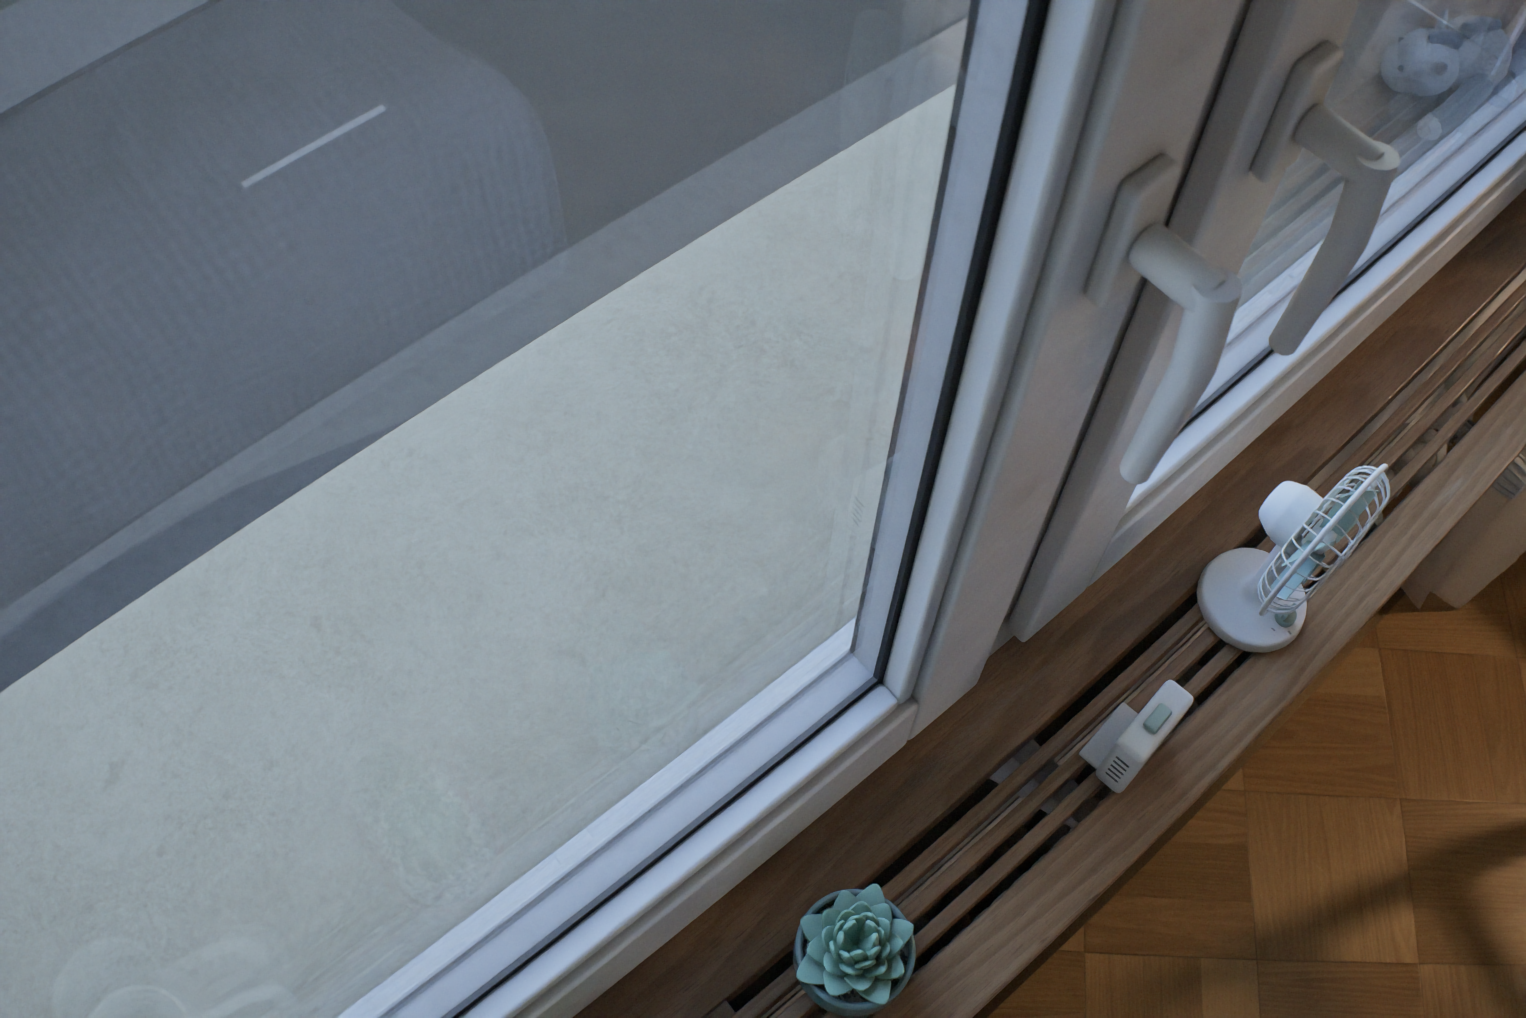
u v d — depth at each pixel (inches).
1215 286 19.80
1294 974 68.73
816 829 38.65
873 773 39.55
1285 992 68.22
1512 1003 67.44
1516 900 70.52
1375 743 75.72
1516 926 69.73
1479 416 88.27
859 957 33.05
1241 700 40.80
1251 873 71.74
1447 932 69.69
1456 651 78.84
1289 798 74.01
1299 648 41.74
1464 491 44.92
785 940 36.97
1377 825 73.08
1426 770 74.78
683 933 37.03
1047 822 38.80
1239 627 41.44
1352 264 23.20
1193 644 41.83
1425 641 79.21
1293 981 68.53
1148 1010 67.89
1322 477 64.54
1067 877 37.91
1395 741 75.77
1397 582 43.00
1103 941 69.87
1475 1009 67.36
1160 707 37.51
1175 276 20.07
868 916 33.78
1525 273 71.45
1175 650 50.62
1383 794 74.05
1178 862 72.13
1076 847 38.38
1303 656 41.59
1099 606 42.51
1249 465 45.36
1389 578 43.08
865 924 33.65
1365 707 76.93
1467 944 69.29
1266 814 73.53
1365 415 46.57
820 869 38.05
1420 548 43.70
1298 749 75.57
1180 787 39.33
